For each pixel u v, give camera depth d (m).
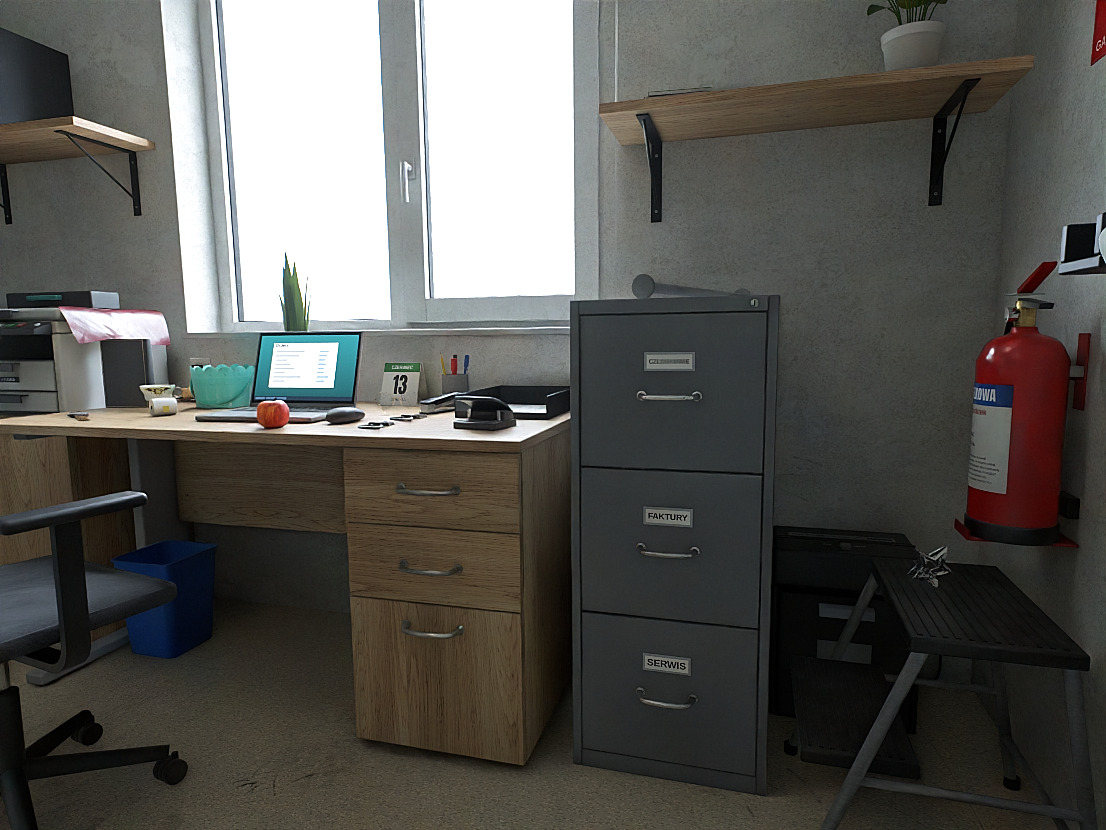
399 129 2.288
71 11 2.425
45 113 2.366
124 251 2.489
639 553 1.444
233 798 1.449
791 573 1.671
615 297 1.964
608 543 1.460
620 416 1.420
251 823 1.374
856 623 1.500
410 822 1.369
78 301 2.195
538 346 2.098
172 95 2.372
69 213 2.536
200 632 2.167
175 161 2.389
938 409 1.814
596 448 1.442
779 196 1.859
